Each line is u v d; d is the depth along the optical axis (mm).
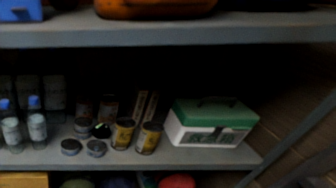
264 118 774
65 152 731
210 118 667
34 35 413
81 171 999
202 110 701
